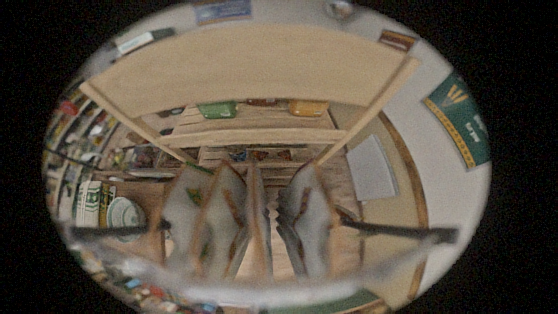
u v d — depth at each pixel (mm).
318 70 149
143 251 221
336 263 126
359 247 1223
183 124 433
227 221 283
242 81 175
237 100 480
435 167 516
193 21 694
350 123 299
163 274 56
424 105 500
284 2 499
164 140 329
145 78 127
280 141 386
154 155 890
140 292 568
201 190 337
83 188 211
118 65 79
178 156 457
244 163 570
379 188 1046
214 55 119
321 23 816
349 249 1226
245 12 678
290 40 100
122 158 856
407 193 768
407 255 57
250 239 593
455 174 353
